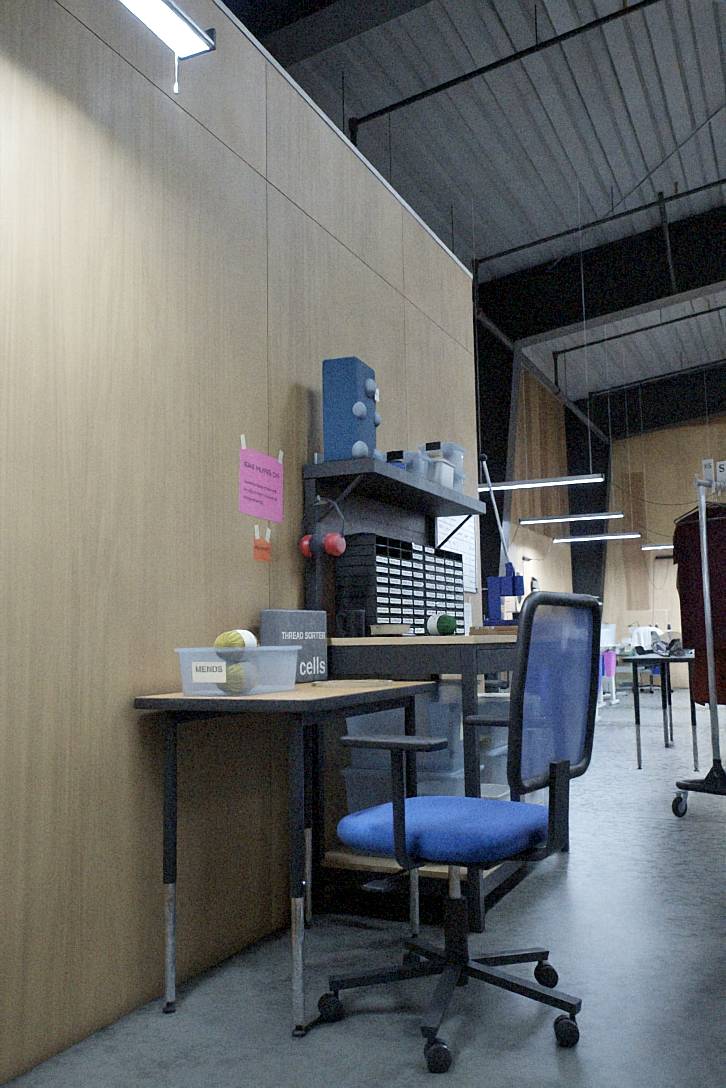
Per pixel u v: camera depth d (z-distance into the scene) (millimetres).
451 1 6355
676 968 2529
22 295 2111
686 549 4806
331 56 6730
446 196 8894
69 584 2190
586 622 2286
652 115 8085
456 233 9733
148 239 2551
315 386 3407
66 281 2245
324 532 3355
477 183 8740
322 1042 2102
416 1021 2208
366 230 3927
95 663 2253
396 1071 1954
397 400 4123
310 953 2702
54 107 2246
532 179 8895
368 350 3867
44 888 2059
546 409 15202
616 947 2707
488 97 7540
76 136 2311
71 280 2262
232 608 2814
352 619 3236
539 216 9546
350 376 3249
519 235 9899
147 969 2356
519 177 8739
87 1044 2113
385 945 2761
